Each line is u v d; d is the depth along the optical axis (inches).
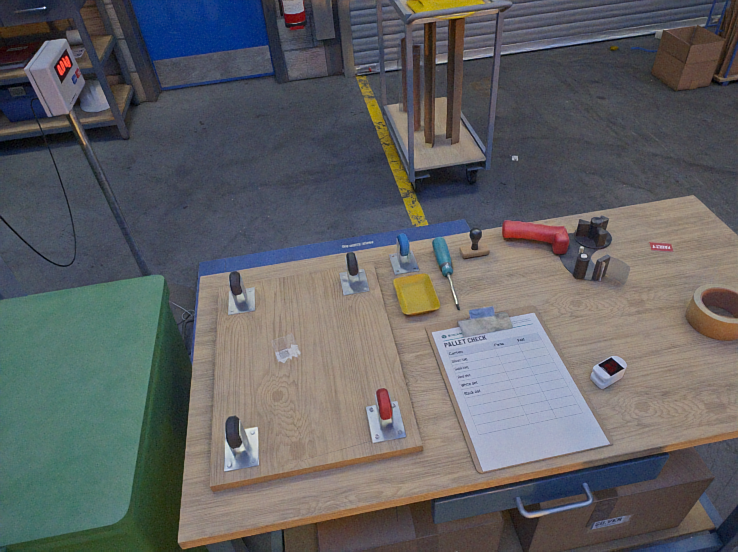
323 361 39.94
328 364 39.70
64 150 140.01
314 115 144.25
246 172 125.66
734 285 43.46
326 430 35.72
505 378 38.38
